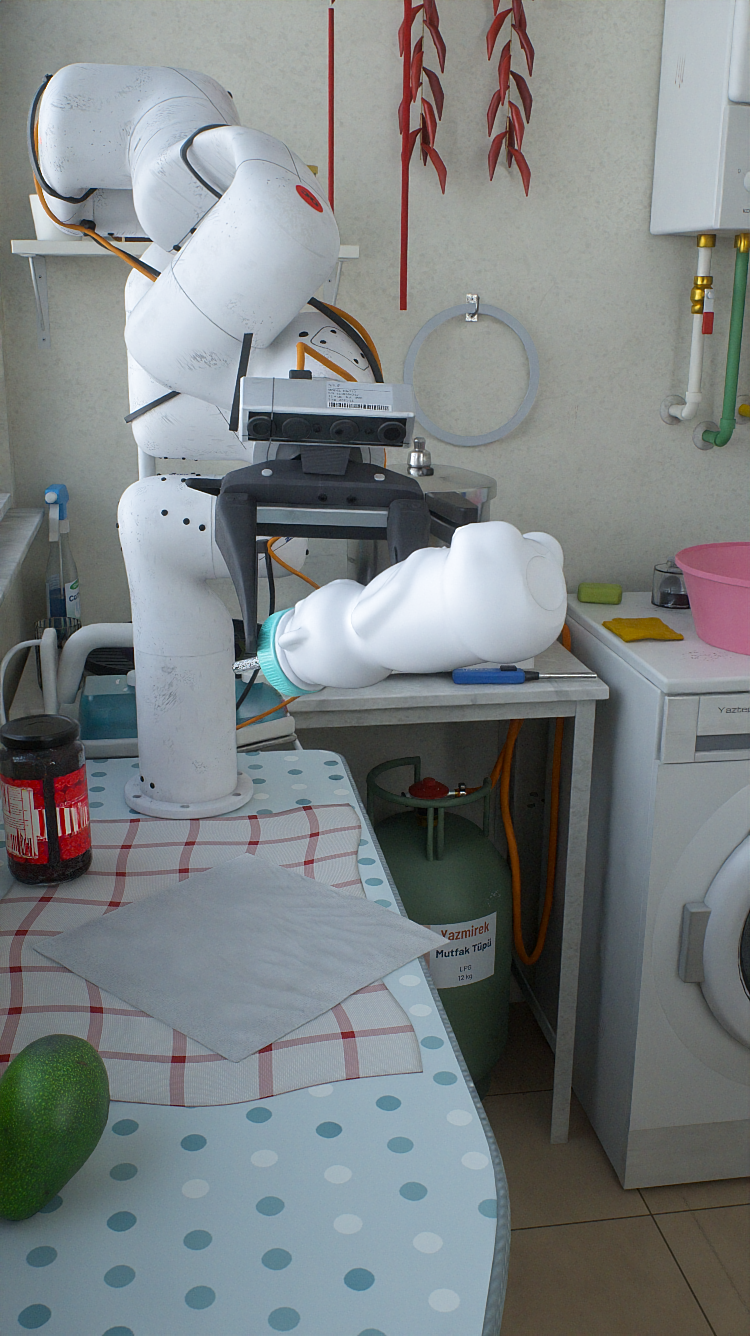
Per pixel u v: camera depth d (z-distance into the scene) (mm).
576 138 2087
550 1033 2175
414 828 2128
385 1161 736
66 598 2065
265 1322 621
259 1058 831
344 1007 891
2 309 2009
